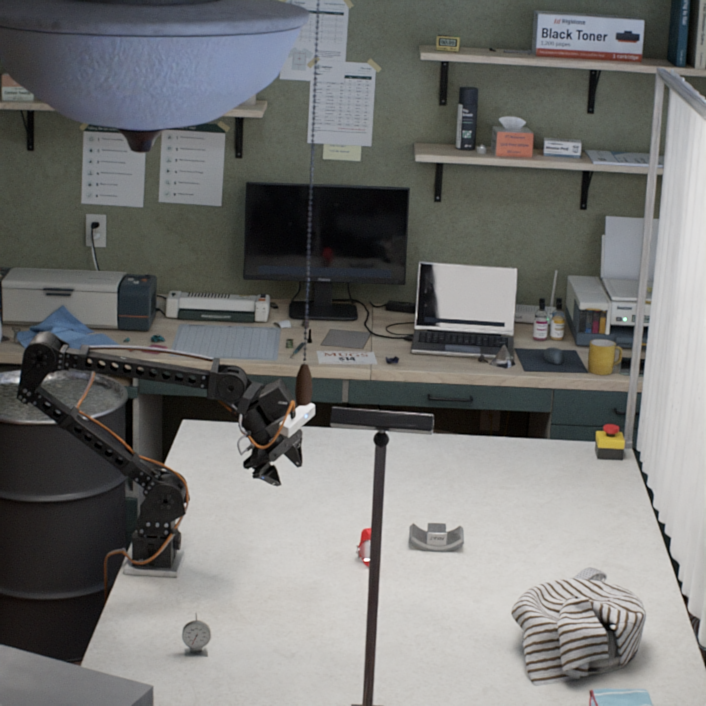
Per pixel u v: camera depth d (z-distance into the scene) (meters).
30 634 4.552
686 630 3.263
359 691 2.972
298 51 5.403
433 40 5.389
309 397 1.378
